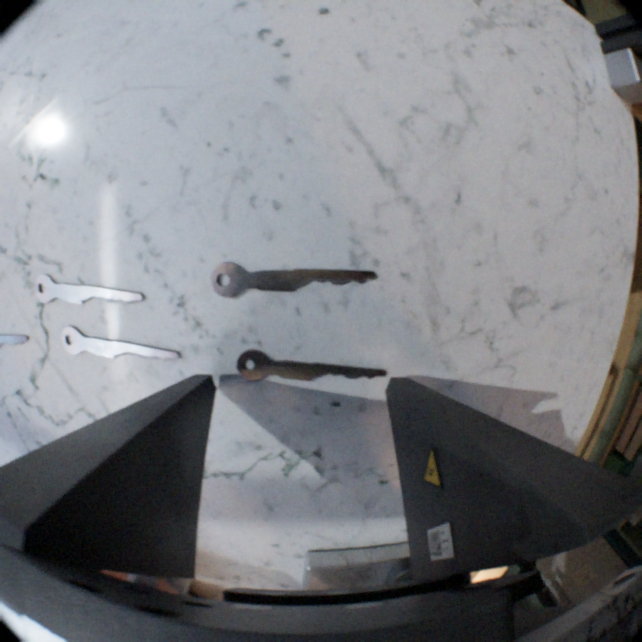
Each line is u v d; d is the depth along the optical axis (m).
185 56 0.081
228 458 0.135
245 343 0.119
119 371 0.116
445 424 0.070
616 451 1.165
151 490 0.056
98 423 0.055
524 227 0.118
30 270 0.096
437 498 0.069
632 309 1.054
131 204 0.097
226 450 0.133
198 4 0.072
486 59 0.092
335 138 0.100
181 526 0.069
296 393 0.128
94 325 0.109
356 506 0.154
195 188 0.100
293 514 0.151
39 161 0.082
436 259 0.118
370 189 0.107
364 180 0.106
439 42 0.089
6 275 0.094
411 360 0.130
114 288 0.106
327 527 0.158
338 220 0.110
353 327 0.123
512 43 0.089
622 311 0.142
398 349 0.128
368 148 0.103
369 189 0.107
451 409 0.078
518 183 0.112
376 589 0.055
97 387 0.117
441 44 0.089
